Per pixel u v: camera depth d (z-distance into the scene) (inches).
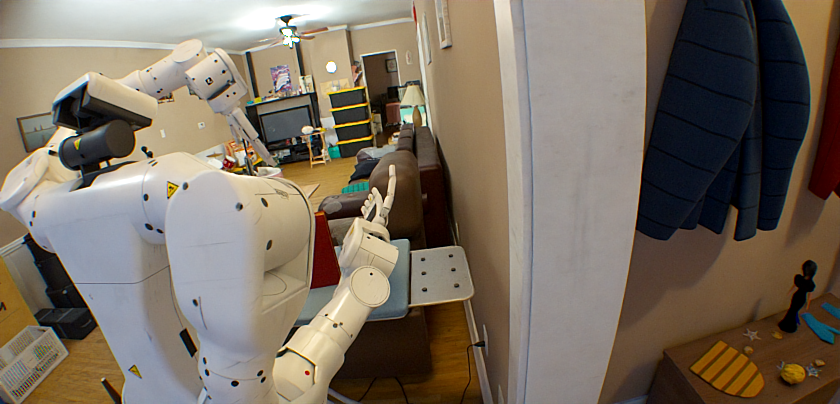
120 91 12.36
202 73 24.08
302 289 14.68
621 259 22.23
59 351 71.54
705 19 21.79
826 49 25.43
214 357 11.74
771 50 20.37
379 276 23.85
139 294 12.91
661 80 28.27
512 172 22.01
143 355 13.88
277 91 284.72
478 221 47.51
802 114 19.63
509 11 16.57
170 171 11.62
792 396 26.21
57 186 13.06
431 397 59.37
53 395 58.98
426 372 60.73
